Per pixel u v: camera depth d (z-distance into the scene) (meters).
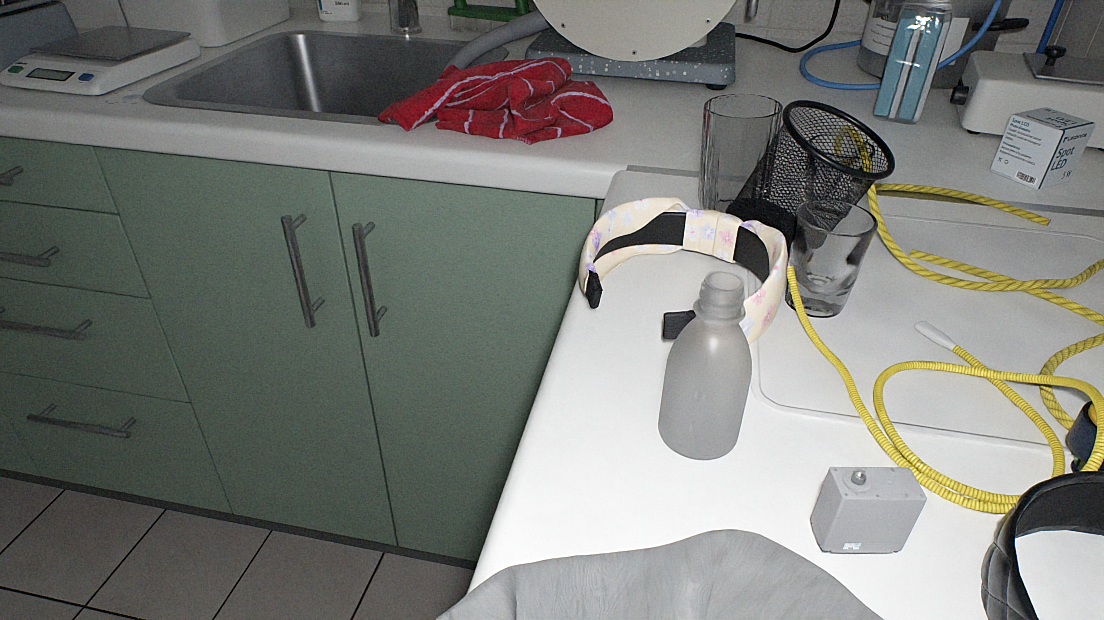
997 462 0.400
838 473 0.331
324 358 1.031
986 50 0.958
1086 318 0.517
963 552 0.350
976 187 0.710
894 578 0.337
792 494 0.379
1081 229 0.638
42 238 1.013
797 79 1.007
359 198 0.860
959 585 0.334
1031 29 1.119
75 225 0.985
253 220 0.914
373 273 0.922
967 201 0.681
